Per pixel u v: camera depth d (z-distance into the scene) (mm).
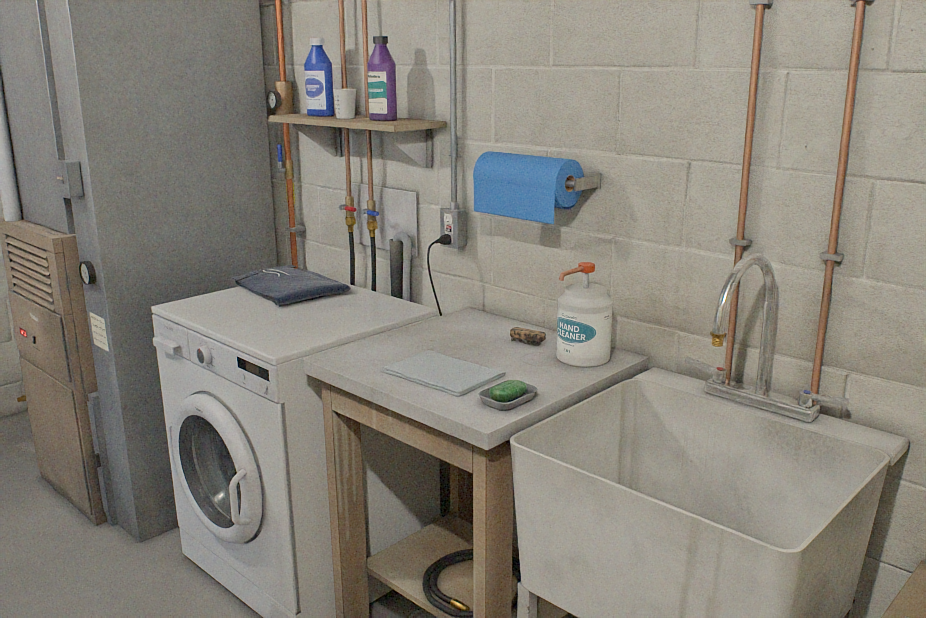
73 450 2913
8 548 2807
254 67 2803
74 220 2630
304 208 2961
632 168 1989
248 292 2642
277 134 2981
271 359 2076
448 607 2090
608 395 1914
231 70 2744
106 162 2505
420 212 2543
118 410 2713
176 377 2488
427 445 1839
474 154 2335
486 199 2144
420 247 2577
